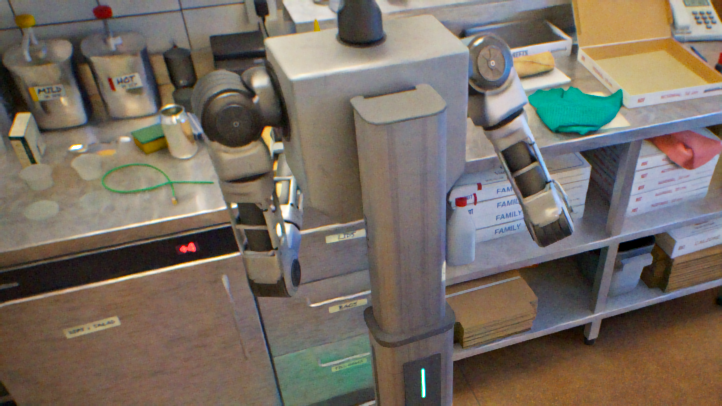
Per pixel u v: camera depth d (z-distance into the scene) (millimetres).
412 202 1119
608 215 2227
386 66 1057
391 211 1112
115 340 1711
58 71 1715
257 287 1321
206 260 1662
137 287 1635
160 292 1669
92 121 1844
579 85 2095
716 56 2276
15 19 1660
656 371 2537
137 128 1828
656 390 2474
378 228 1137
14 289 1524
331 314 1966
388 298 1244
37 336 1619
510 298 2396
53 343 1648
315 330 1983
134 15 1880
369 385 2238
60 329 1630
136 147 1764
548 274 2642
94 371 1749
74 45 1871
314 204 1162
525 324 2394
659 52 2273
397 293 1239
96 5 1829
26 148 1640
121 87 1794
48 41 1773
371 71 1051
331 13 1978
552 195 1360
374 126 1005
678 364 2566
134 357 1768
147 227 1559
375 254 1185
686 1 2424
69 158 1718
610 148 2281
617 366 2547
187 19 1935
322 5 2016
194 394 1934
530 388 2458
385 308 1264
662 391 2472
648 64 2206
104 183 1644
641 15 2233
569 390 2459
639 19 2233
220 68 1825
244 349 1838
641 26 2238
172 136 1683
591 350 2599
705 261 2557
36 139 1686
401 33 1127
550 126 1888
